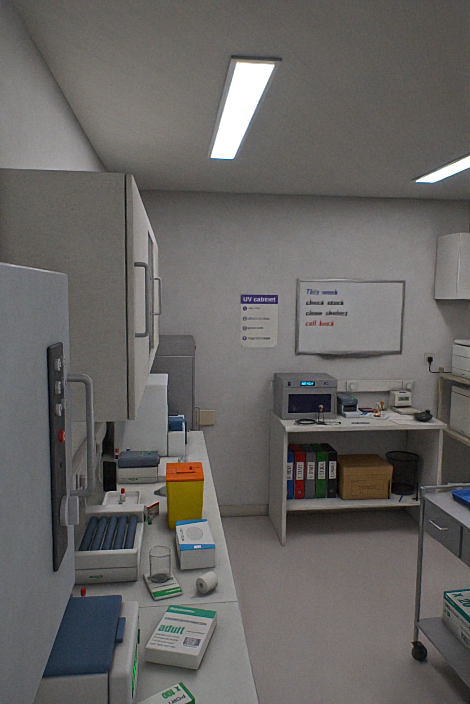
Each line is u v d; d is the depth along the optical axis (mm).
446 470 4519
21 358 553
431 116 2277
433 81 1904
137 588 1659
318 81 1915
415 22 1493
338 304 4234
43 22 1515
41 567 634
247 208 4076
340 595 3213
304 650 2714
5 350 501
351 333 4274
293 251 4155
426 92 2008
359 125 2409
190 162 3125
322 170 3293
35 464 607
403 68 1798
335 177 3486
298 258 4166
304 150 2838
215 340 4158
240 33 1567
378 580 3386
